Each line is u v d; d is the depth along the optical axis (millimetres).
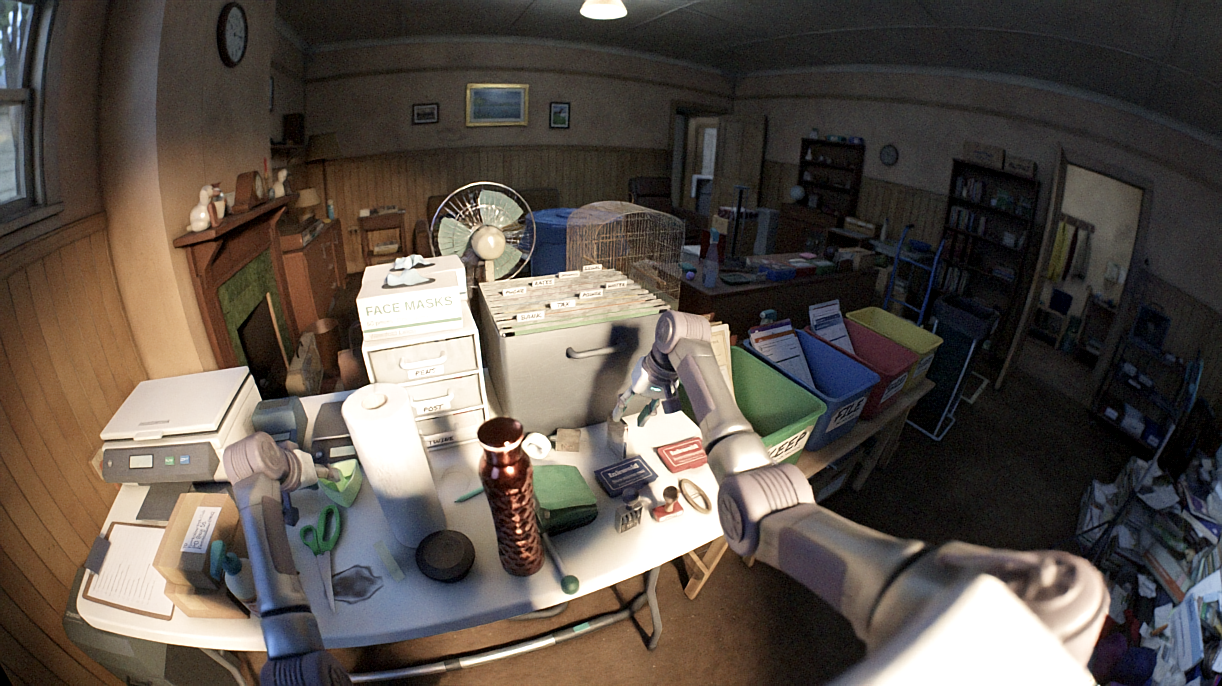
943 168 3086
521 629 1011
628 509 618
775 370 1132
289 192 1911
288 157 2916
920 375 1385
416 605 457
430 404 708
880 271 2398
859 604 200
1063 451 1493
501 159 4577
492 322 790
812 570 275
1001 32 1479
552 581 537
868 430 1170
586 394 865
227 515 400
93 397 522
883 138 3654
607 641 995
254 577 265
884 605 172
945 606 81
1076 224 2648
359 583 466
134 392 516
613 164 5254
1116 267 2164
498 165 4589
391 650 842
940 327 1801
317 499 600
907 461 1713
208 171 1106
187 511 353
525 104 4413
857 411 1116
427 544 524
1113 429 1505
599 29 3775
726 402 516
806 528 305
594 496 652
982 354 2785
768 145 5271
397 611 439
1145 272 1240
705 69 5258
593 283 1005
